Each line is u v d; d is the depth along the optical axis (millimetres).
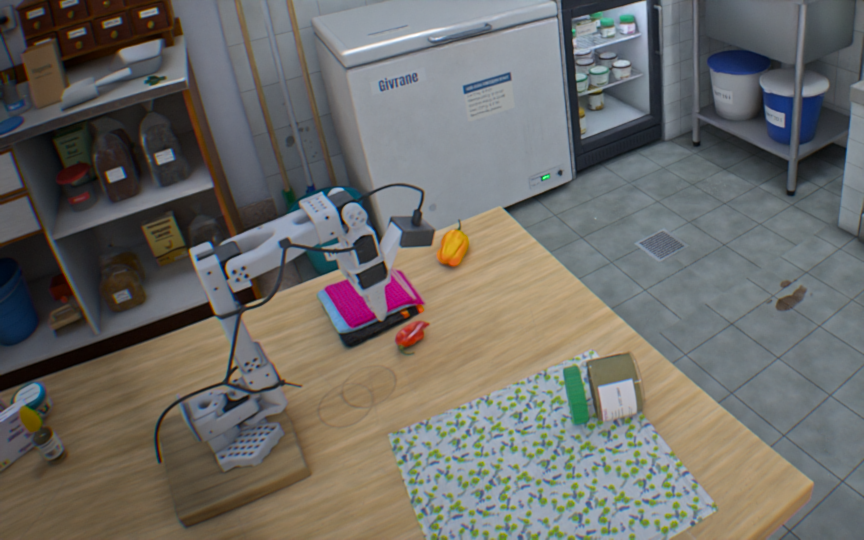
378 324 828
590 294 906
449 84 2245
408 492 600
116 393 668
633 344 811
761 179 2782
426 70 2173
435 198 2336
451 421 693
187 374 725
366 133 2092
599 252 2340
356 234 660
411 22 2253
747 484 612
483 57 2303
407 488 604
